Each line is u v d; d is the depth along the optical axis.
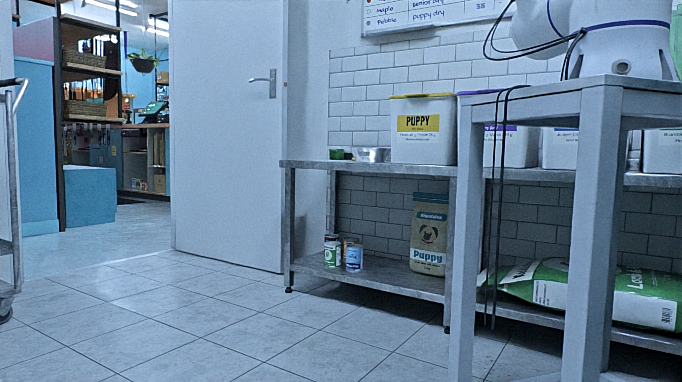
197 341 1.485
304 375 1.277
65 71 3.517
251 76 2.310
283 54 2.190
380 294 2.018
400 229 2.138
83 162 6.478
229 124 2.425
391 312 1.795
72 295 1.911
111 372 1.269
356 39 2.209
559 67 1.711
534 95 0.706
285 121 2.239
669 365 1.390
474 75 1.893
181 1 2.579
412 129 1.634
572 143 1.349
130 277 2.192
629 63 0.719
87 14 8.970
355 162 1.772
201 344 1.463
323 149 2.366
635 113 0.615
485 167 1.497
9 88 1.952
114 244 2.918
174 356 1.375
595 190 0.601
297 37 2.413
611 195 0.610
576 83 0.629
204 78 2.513
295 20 2.413
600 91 0.593
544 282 1.428
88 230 3.377
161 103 5.566
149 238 3.134
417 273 1.882
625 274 1.404
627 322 1.305
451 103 1.560
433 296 1.613
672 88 0.631
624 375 1.320
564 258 1.616
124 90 11.816
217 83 2.456
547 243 1.777
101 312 1.724
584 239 0.619
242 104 2.360
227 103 2.423
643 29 0.725
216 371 1.288
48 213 3.213
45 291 1.955
